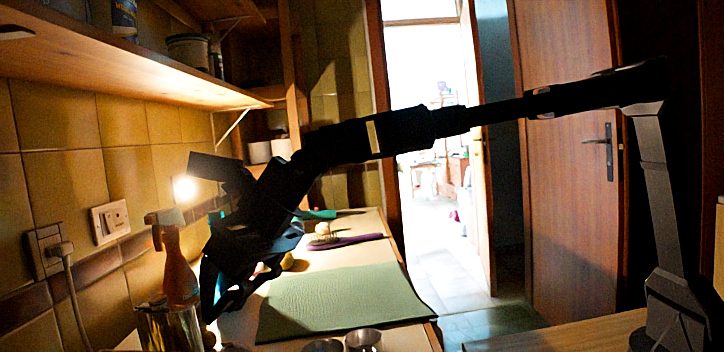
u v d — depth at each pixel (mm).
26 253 489
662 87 327
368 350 495
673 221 377
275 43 1983
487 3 3119
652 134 374
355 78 2080
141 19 879
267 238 357
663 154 366
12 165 481
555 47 1714
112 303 669
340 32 2048
